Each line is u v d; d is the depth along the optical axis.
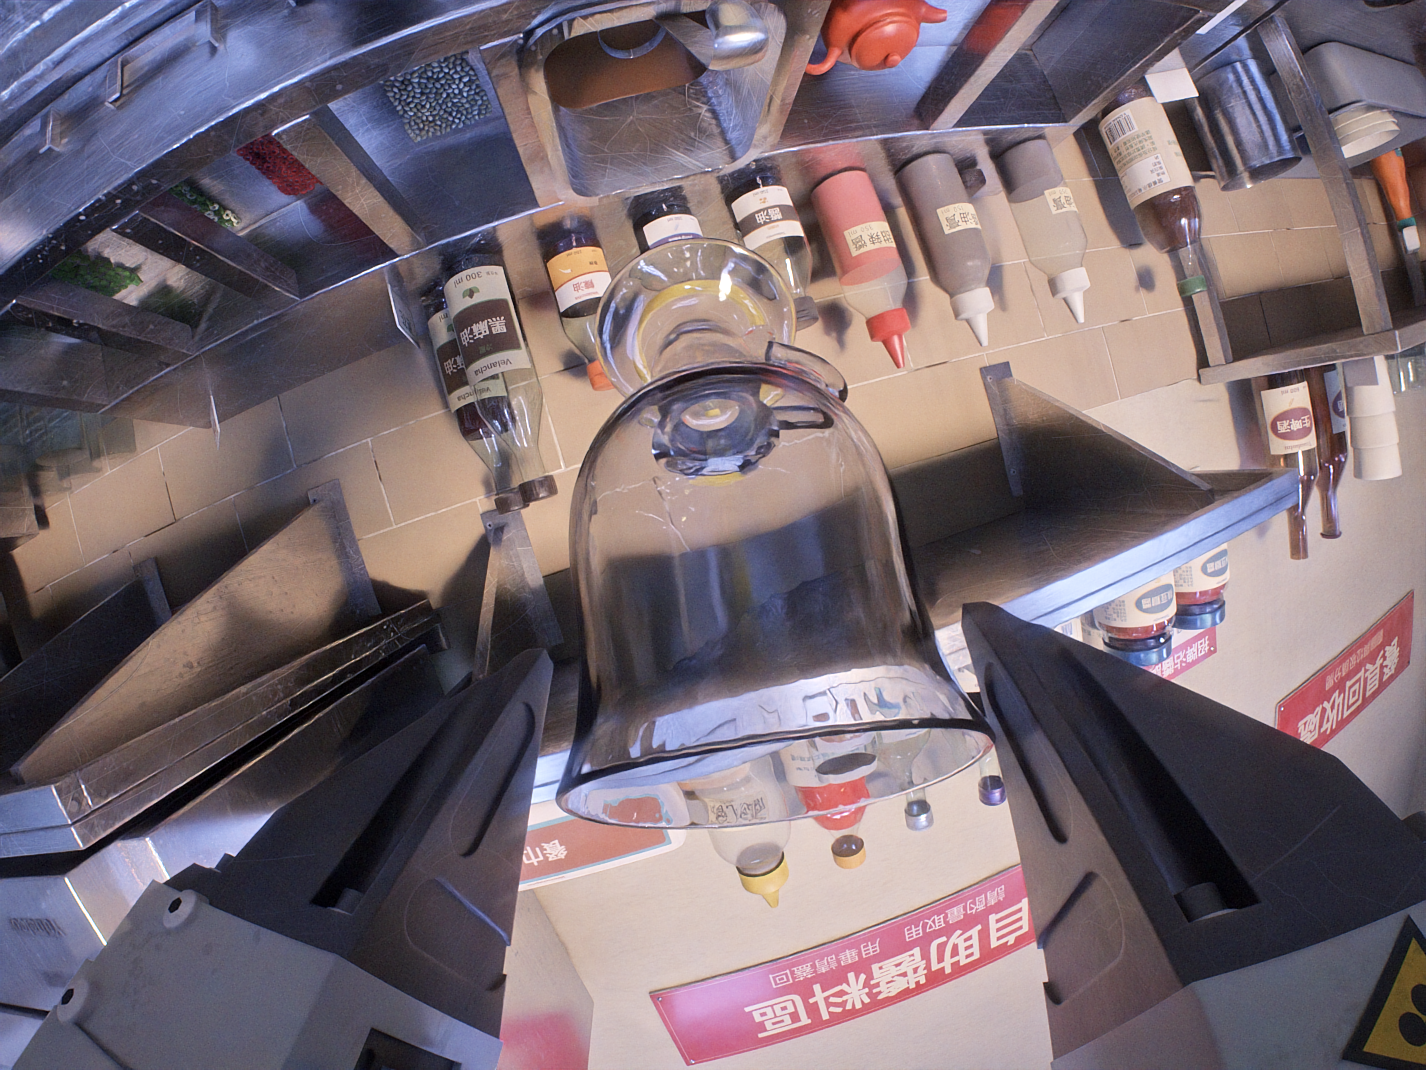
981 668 0.073
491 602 0.416
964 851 0.597
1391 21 0.224
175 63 0.160
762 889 0.342
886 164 0.404
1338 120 0.390
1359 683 0.627
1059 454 0.475
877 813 0.583
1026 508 0.554
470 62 0.276
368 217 0.287
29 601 0.505
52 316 0.215
